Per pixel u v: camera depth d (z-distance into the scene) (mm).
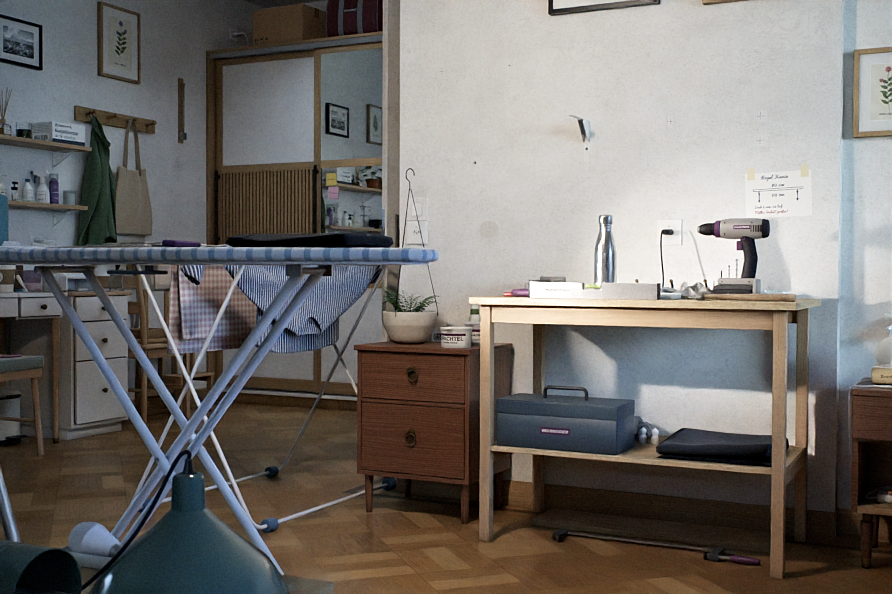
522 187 3854
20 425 5463
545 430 3293
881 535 3384
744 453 3038
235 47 7164
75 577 1368
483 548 3274
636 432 3494
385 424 3691
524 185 3850
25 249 1898
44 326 5359
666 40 3609
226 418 6133
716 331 3555
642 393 3672
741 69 3501
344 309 4044
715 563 3117
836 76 3370
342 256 1717
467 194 3952
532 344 3850
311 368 6655
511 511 3783
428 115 4017
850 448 3095
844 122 3424
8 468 4557
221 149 6920
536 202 3831
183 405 6068
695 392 3591
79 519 3630
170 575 1387
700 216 3571
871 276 3398
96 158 5852
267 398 6763
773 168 3462
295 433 5578
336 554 3197
